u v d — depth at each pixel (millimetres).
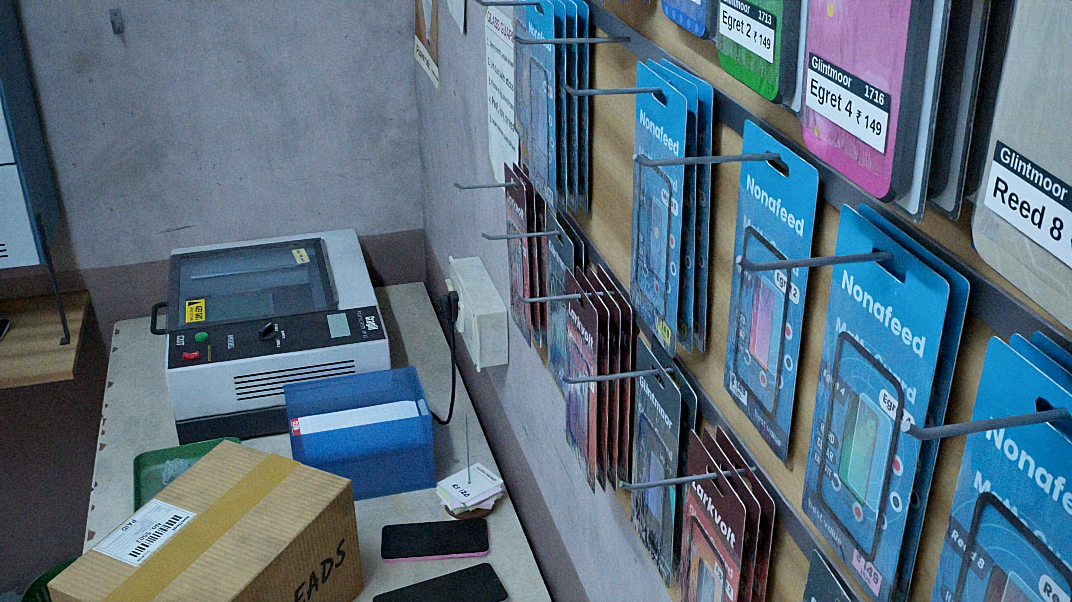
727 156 587
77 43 1809
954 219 427
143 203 1969
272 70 1923
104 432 1705
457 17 1525
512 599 1380
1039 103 329
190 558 1185
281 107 1958
